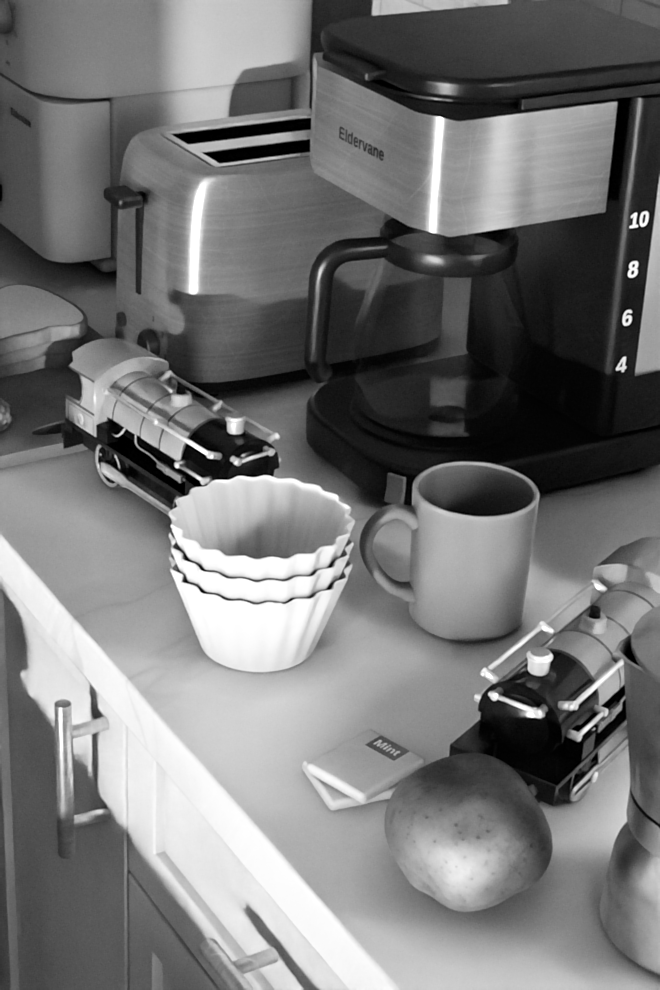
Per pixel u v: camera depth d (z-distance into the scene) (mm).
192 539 1226
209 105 1785
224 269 1532
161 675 1205
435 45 1334
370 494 1421
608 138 1325
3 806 1586
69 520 1384
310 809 1086
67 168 1740
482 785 991
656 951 964
